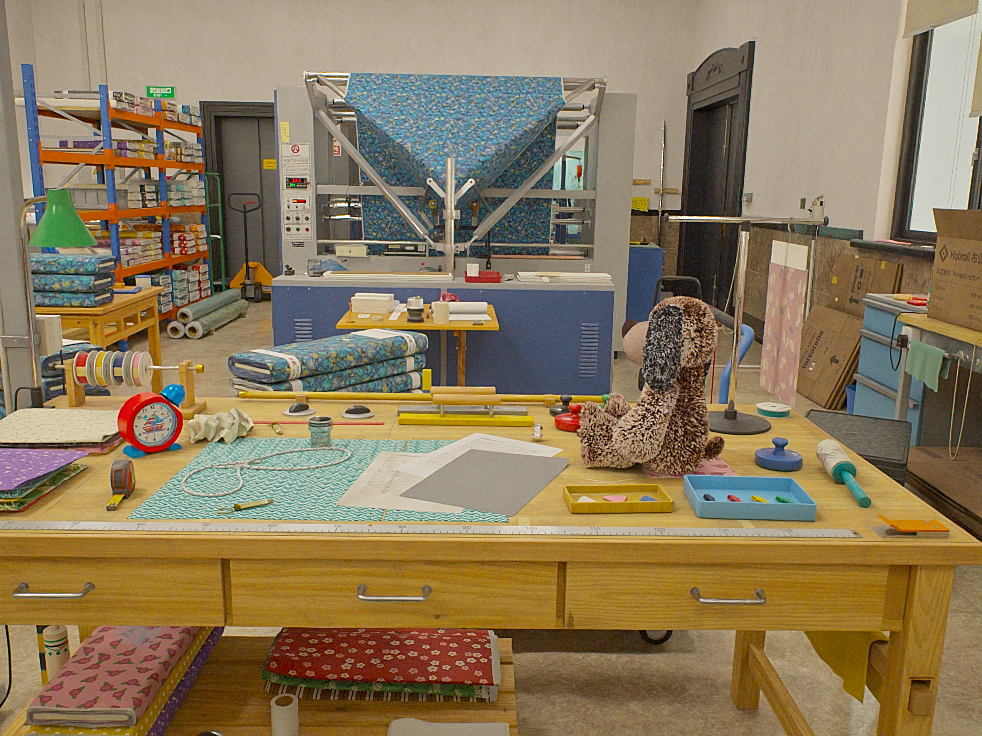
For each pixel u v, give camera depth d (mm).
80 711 1617
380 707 1870
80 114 6733
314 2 9943
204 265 8467
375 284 4853
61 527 1282
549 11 10012
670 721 2150
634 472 1586
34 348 1906
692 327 1507
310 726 1813
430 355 4932
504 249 6823
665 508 1388
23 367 1963
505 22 10029
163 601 1301
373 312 4442
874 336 4368
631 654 2457
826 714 2191
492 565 1299
